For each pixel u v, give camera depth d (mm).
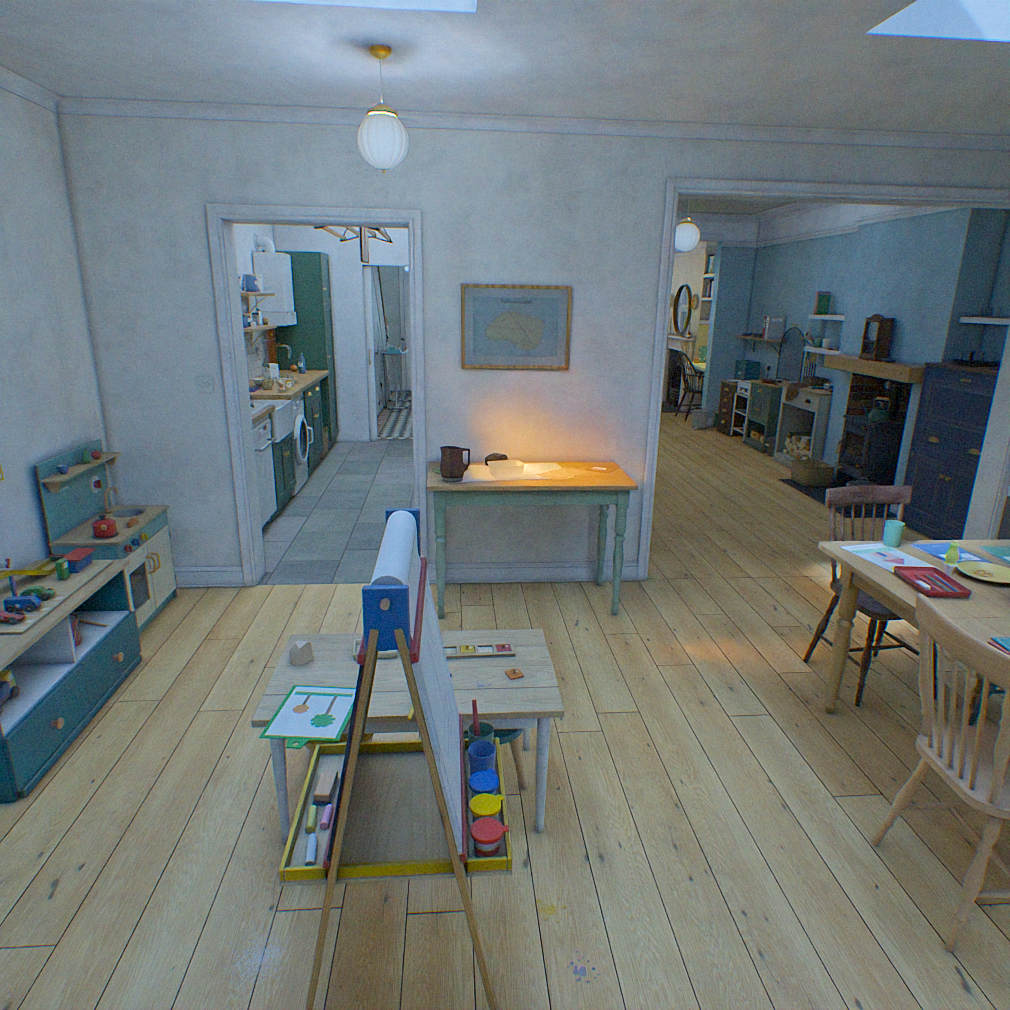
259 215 3689
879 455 6177
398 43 2611
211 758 2700
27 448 3229
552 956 1915
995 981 1868
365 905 2063
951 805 2260
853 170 3883
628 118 3631
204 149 3590
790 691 3241
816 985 1848
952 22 2439
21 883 2117
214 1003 1771
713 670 3412
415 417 4068
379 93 3266
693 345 10959
